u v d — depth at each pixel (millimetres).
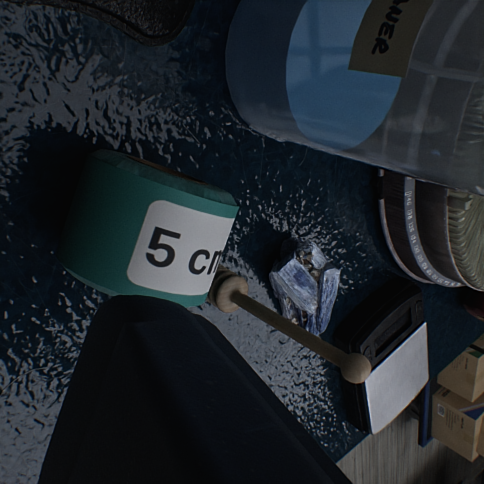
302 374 395
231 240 312
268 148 307
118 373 53
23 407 262
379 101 207
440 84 186
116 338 63
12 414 259
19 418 262
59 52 222
